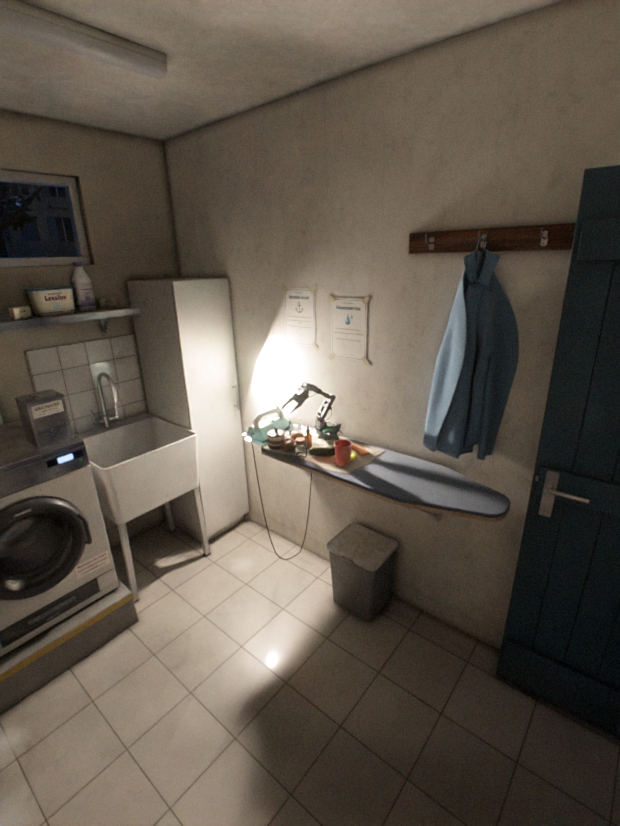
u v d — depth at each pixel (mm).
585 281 1213
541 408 1522
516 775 1449
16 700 1735
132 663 1923
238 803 1398
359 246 1819
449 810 1361
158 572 2505
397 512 2099
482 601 1919
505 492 1702
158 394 2575
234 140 2105
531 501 1499
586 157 1235
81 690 1798
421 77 1465
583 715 1606
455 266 1579
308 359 2199
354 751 1547
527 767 1471
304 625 2111
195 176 2365
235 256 2336
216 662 1921
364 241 1796
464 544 1897
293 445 1975
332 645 1994
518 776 1446
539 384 1504
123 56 1324
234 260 2351
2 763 1518
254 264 2259
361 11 1212
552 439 1395
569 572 1485
